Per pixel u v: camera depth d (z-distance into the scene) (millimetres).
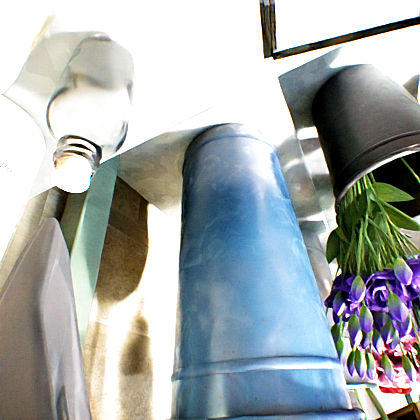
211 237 292
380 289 328
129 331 422
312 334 237
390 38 529
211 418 200
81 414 60
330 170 536
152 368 440
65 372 58
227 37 172
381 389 1250
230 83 196
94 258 319
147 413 403
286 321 234
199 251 292
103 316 386
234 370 213
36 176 262
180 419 217
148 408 408
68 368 60
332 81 578
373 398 450
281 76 582
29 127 204
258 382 206
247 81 196
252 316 235
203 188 338
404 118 444
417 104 477
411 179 566
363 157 448
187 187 369
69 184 124
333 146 524
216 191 324
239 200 309
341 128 511
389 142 428
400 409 448
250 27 168
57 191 382
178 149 429
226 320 238
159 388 440
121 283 437
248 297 244
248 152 357
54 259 59
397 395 2991
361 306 344
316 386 211
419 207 542
